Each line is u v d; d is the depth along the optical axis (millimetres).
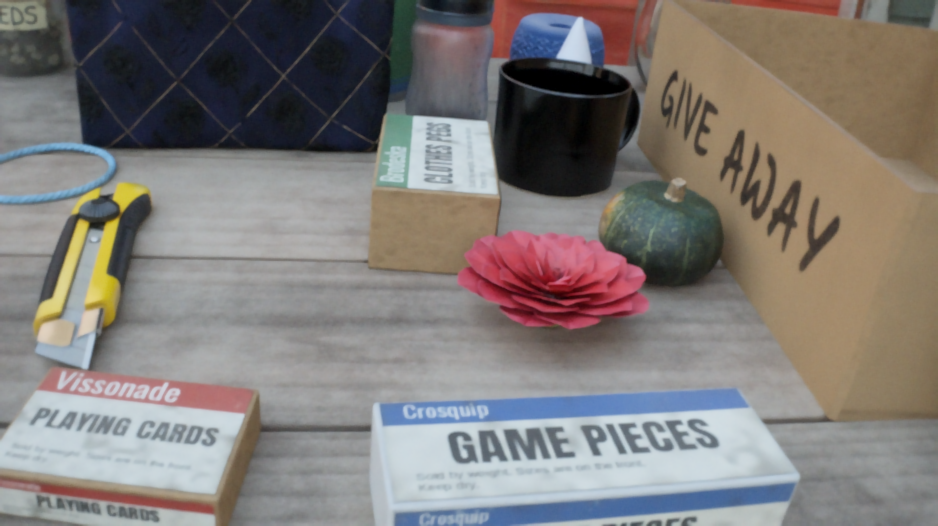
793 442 385
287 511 323
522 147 586
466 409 321
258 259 492
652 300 486
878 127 718
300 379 394
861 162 382
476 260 446
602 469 299
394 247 482
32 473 295
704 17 658
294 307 447
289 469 342
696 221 476
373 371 405
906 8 2781
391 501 278
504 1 2743
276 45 575
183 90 581
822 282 412
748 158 499
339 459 350
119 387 341
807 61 683
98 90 580
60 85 717
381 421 312
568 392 404
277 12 562
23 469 295
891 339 379
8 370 378
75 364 367
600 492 290
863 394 394
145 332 415
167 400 337
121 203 497
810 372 422
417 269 489
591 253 456
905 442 390
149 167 583
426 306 459
